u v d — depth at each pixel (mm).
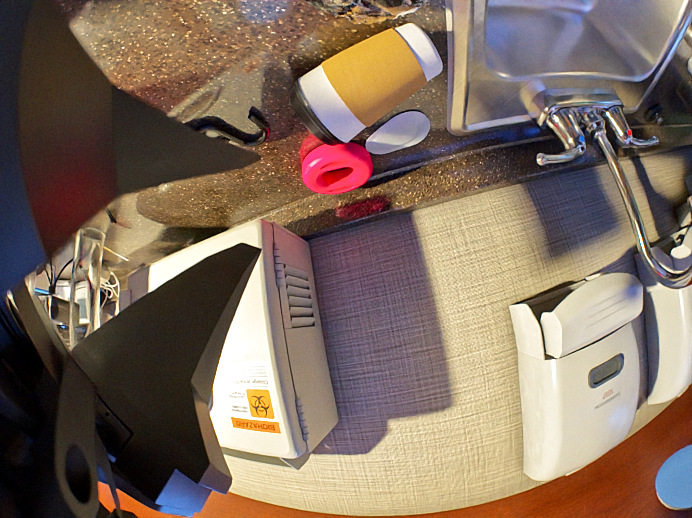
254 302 239
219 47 126
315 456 293
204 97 164
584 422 135
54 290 240
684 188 182
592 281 161
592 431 127
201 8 92
